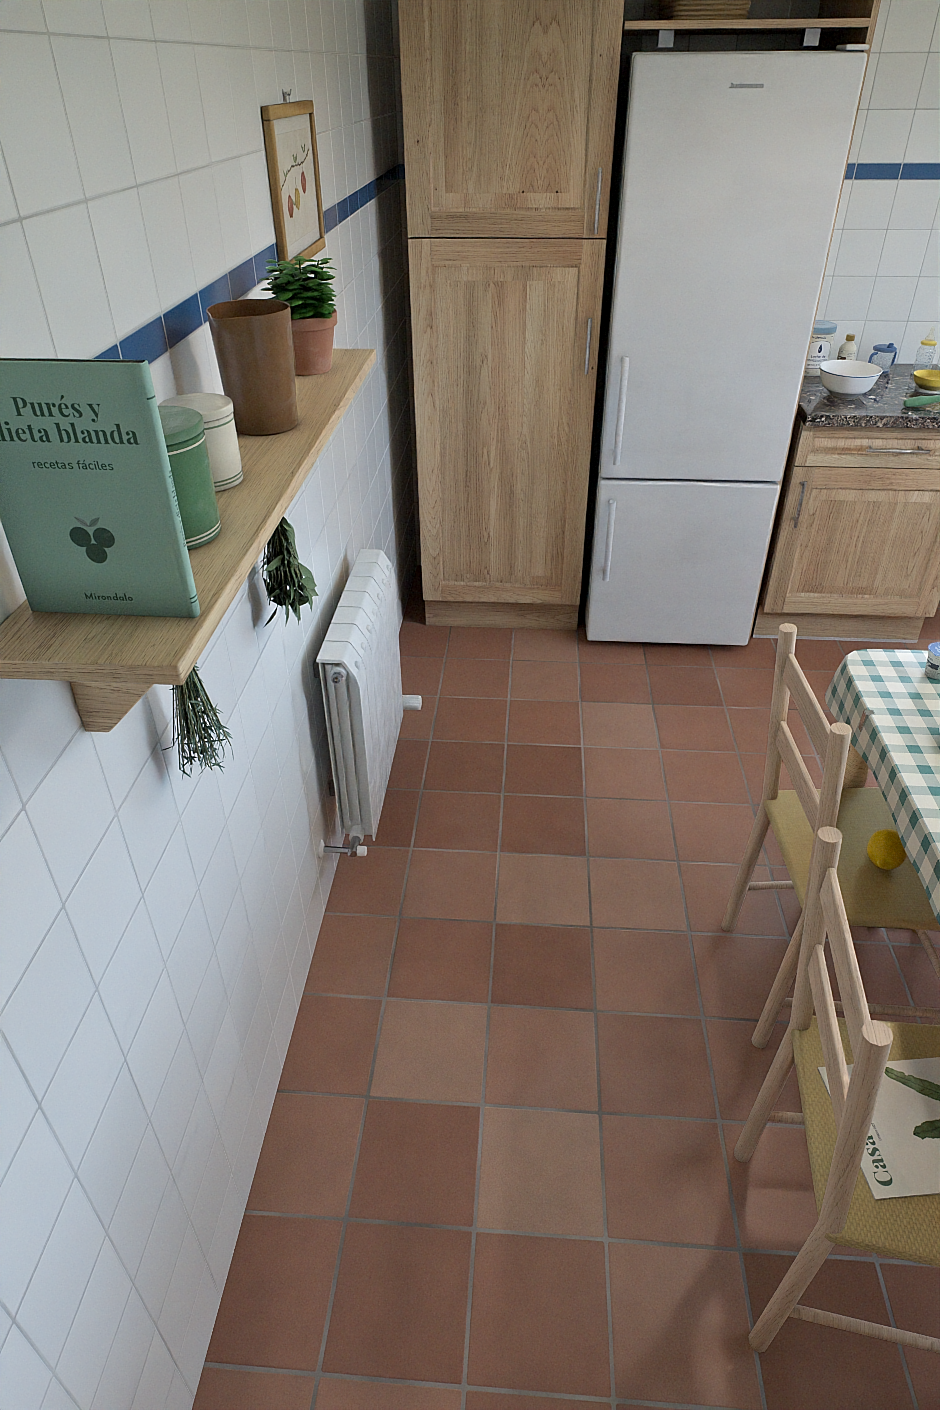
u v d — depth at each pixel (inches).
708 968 85.86
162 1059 50.93
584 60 94.31
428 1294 63.18
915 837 60.68
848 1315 61.89
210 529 39.03
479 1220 67.22
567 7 91.69
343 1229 66.77
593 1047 79.03
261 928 69.65
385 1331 61.34
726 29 94.67
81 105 38.17
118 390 28.98
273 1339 61.00
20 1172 36.53
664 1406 57.76
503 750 113.52
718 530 120.29
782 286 102.39
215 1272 61.61
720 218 98.90
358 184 95.34
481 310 109.38
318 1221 67.25
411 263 106.86
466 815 103.70
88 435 29.98
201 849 55.92
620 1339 60.84
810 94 91.78
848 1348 60.30
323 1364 59.79
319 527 83.70
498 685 125.48
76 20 37.50
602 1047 79.02
